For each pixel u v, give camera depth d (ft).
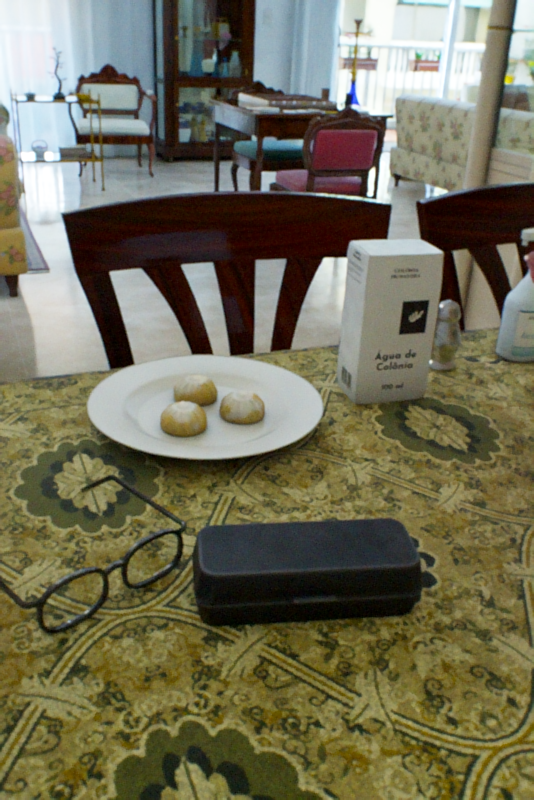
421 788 1.382
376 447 2.511
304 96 15.302
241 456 2.274
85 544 1.982
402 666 1.646
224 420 2.591
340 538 1.806
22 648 1.647
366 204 3.901
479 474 2.383
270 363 3.071
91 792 1.347
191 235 3.700
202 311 11.116
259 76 24.141
